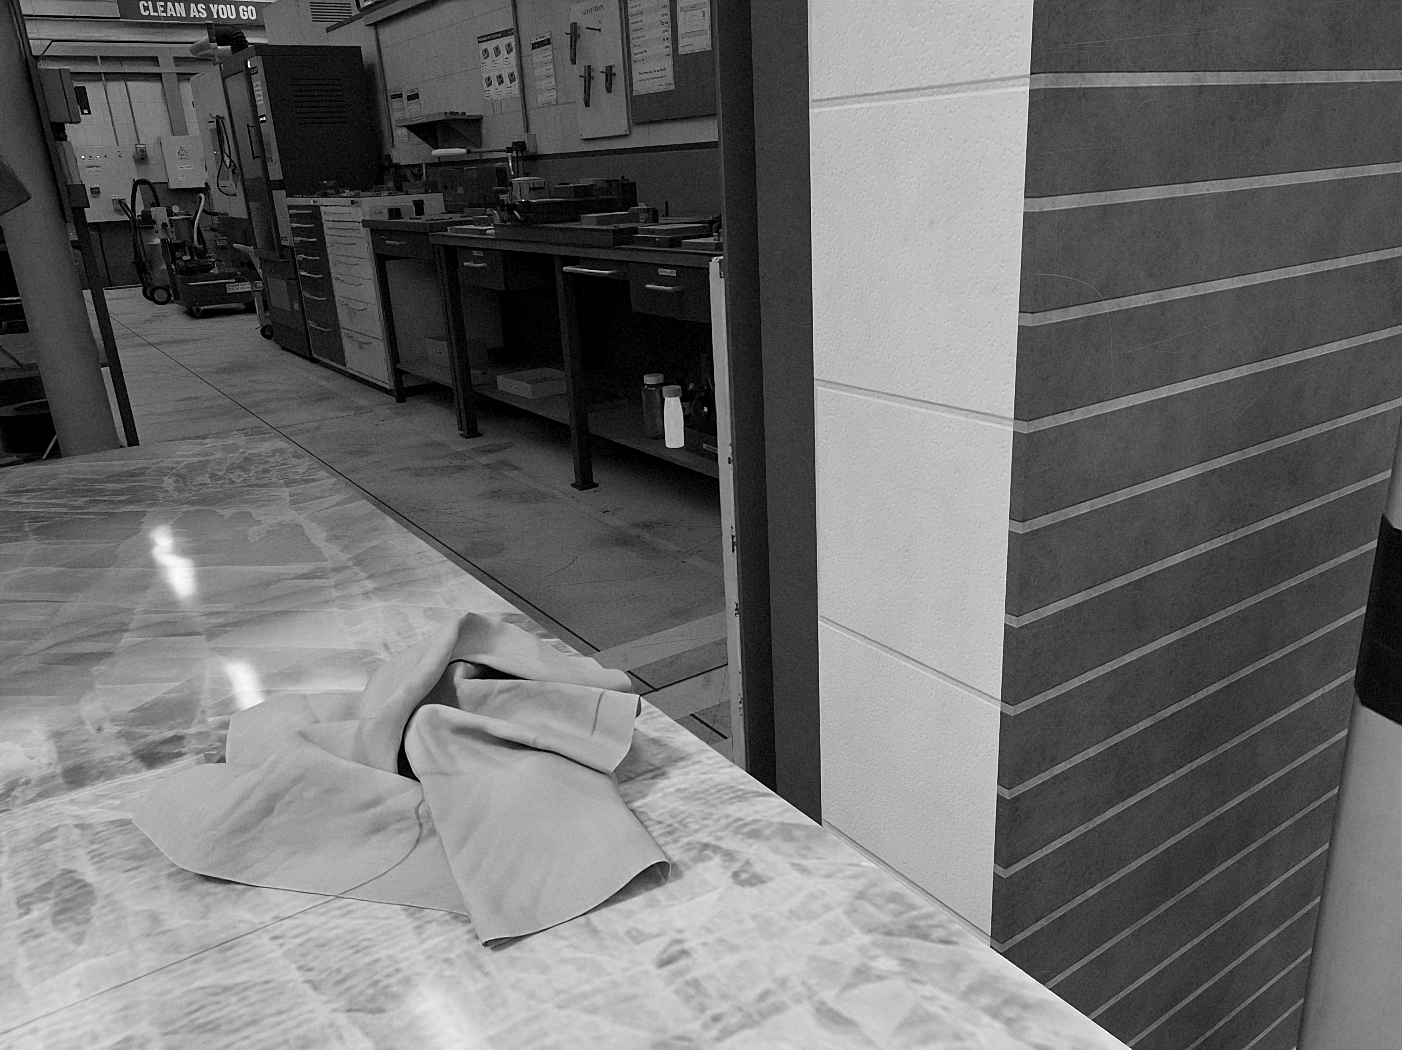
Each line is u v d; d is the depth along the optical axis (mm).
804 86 863
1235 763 1058
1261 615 1013
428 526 3492
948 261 774
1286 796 1145
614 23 4210
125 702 738
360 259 5394
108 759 666
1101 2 686
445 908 512
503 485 3903
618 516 3491
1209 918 1111
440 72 5723
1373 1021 970
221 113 9098
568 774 561
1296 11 807
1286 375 931
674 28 3891
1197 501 900
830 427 927
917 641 896
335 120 6416
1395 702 883
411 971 475
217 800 535
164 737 688
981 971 457
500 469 4111
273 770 534
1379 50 886
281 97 6222
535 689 594
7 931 516
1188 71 753
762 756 1192
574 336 3636
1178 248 798
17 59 3091
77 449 3404
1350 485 1051
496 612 855
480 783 541
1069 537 810
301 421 5115
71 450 3405
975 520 810
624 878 509
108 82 12191
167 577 970
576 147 4708
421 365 5263
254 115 6346
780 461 1005
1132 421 819
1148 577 886
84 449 3408
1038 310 726
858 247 847
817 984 455
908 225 798
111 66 12096
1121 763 935
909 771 945
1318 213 895
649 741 652
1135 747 941
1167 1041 1126
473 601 879
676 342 4393
